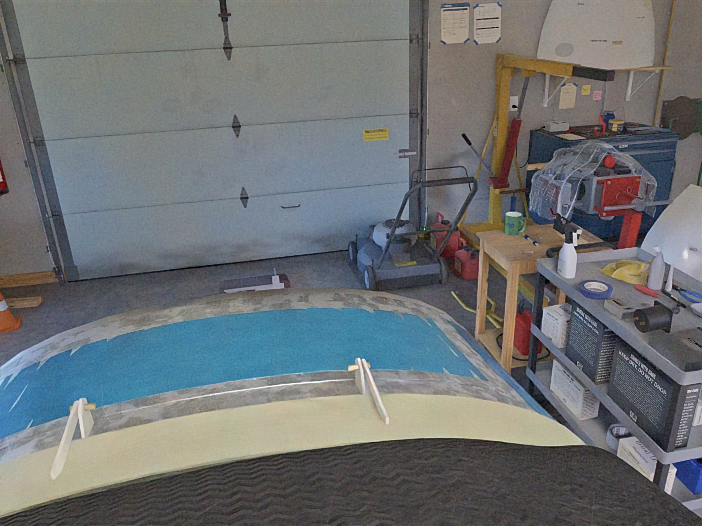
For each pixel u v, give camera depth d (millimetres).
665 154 4546
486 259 2919
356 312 1037
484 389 850
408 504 406
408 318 1058
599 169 3371
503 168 4528
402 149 4604
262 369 820
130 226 4395
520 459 520
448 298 4004
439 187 4858
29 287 4411
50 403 808
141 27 3908
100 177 4217
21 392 875
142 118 4126
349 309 1045
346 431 631
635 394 1899
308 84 4276
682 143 5190
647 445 1808
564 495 451
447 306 3898
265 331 944
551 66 3690
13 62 3871
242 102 4227
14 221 4253
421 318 1080
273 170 4463
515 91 4681
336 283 4287
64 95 3965
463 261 4214
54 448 677
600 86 4819
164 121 4164
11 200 4194
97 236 4371
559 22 4373
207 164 4342
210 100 4176
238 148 4345
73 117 4029
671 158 4572
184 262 4588
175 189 4362
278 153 4422
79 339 1006
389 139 4562
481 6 4373
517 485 450
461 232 4731
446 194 4895
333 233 4760
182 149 4264
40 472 627
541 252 2644
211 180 4393
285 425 658
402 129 4553
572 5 4322
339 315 1015
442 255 4609
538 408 878
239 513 396
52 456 660
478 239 4543
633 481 554
